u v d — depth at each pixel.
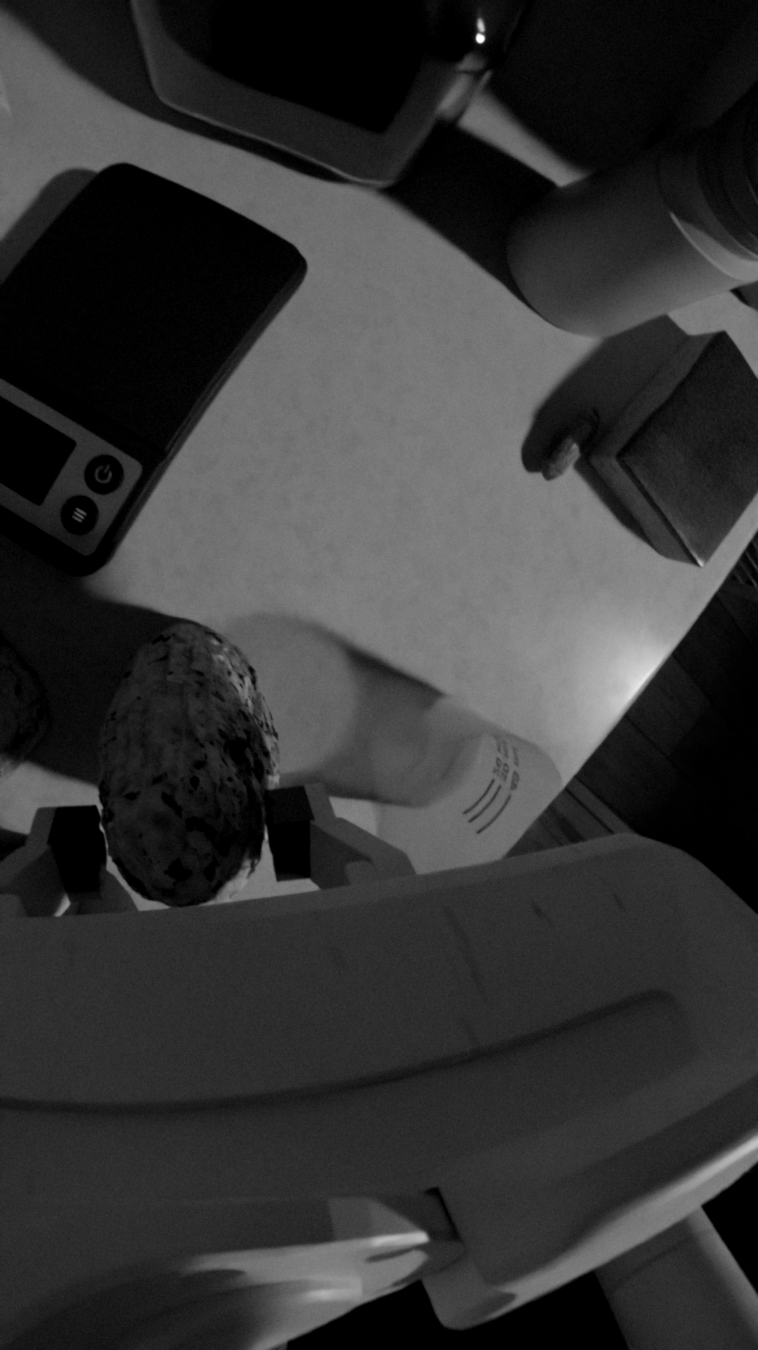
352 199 0.157
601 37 0.145
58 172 0.129
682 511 0.193
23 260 0.126
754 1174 1.265
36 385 0.144
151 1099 0.061
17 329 0.134
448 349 0.181
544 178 0.164
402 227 0.164
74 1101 0.058
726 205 0.089
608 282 0.144
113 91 0.123
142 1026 0.072
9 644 0.180
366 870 0.116
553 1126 0.062
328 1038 0.073
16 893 0.106
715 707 1.449
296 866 0.137
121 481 0.158
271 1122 0.062
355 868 0.116
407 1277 0.055
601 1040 0.074
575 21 0.142
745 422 0.188
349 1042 0.073
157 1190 0.050
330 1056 0.070
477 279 0.175
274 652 0.202
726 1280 0.271
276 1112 0.064
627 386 0.198
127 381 0.148
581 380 0.194
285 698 0.208
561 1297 1.403
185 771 0.125
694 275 0.119
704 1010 0.074
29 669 0.181
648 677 0.241
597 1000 0.079
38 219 0.134
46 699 0.188
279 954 0.086
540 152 0.159
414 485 0.194
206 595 0.190
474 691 0.223
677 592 0.231
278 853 0.136
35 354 0.138
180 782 0.121
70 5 0.114
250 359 0.170
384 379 0.181
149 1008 0.075
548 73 0.146
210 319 0.147
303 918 0.093
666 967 0.083
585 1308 1.341
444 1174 0.054
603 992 0.080
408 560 0.202
